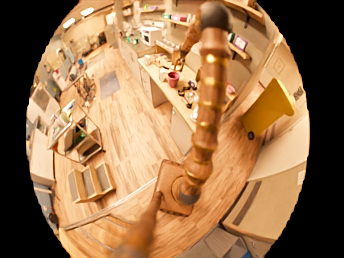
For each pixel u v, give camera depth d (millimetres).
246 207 789
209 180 1329
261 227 353
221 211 1108
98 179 1088
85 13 1493
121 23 1986
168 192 678
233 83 738
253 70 479
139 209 1119
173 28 980
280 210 260
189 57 1088
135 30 1443
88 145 1194
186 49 531
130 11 1384
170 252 840
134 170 1352
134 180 1291
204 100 248
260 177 958
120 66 2565
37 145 601
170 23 954
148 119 1727
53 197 728
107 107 1825
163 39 1191
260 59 368
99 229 581
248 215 657
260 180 923
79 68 1341
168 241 929
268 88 912
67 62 2708
